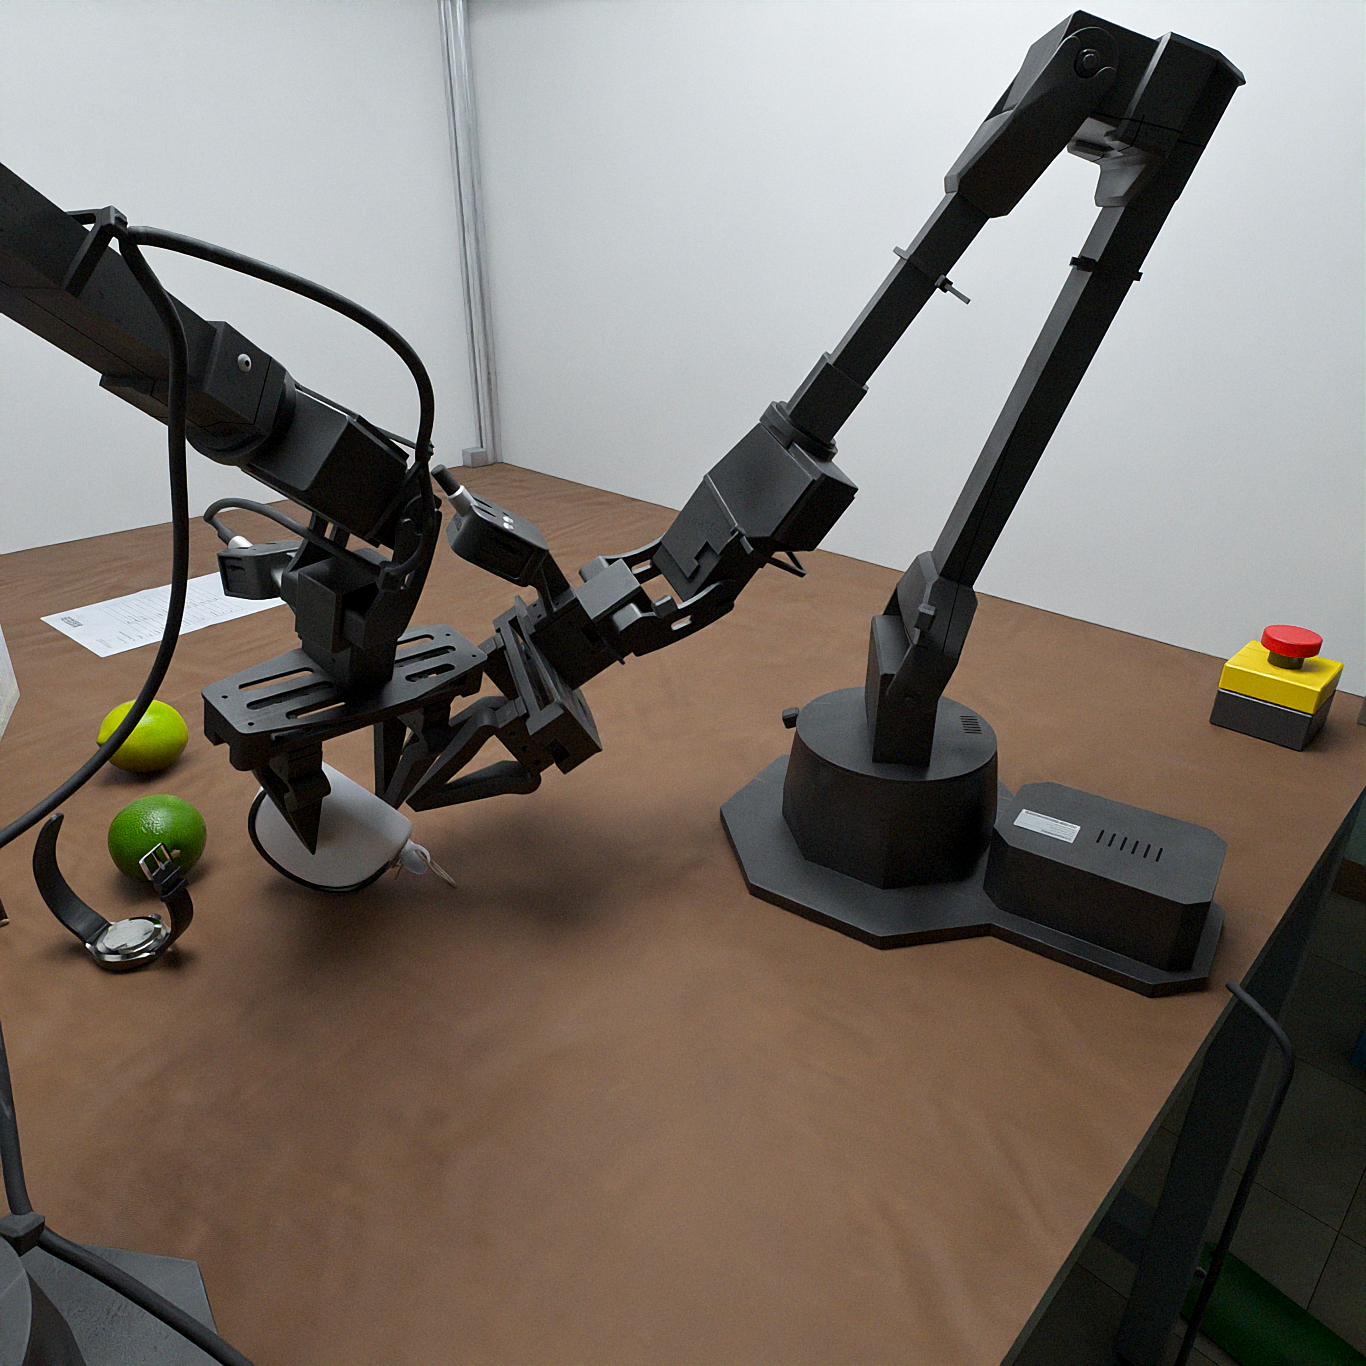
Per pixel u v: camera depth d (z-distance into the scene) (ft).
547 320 4.655
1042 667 2.904
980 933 1.814
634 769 2.359
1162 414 2.872
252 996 1.672
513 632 2.012
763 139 3.527
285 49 3.990
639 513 4.381
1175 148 1.439
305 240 4.271
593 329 4.452
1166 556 2.988
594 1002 1.662
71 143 3.578
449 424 5.064
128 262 0.928
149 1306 1.041
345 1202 1.325
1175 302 2.758
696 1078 1.517
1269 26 2.427
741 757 2.414
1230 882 1.970
